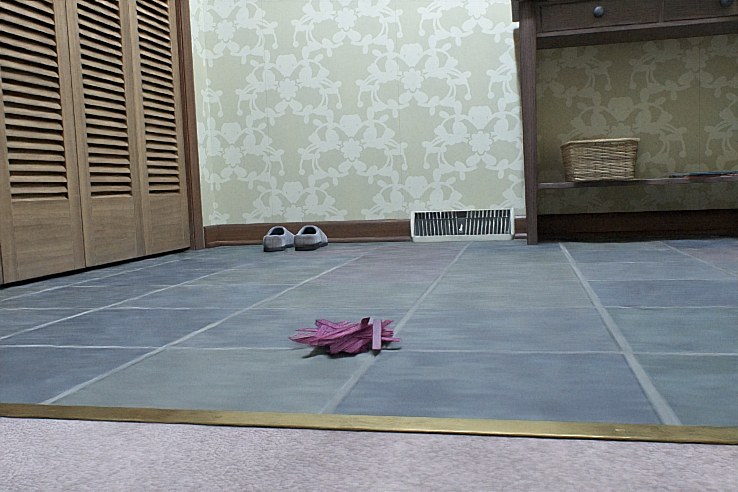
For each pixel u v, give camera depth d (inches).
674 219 94.67
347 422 23.98
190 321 45.00
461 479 19.24
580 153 84.21
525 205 95.90
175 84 98.92
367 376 30.15
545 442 21.70
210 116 108.43
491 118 99.17
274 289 58.11
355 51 102.52
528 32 85.88
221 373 31.66
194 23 104.11
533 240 88.48
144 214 90.05
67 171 74.92
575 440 21.76
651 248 78.40
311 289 57.22
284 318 44.70
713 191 93.70
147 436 23.73
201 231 103.72
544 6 85.71
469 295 50.81
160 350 36.90
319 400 27.00
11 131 67.17
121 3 85.83
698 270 58.93
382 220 103.75
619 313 41.76
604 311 42.58
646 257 69.92
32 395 29.32
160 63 96.19
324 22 103.12
